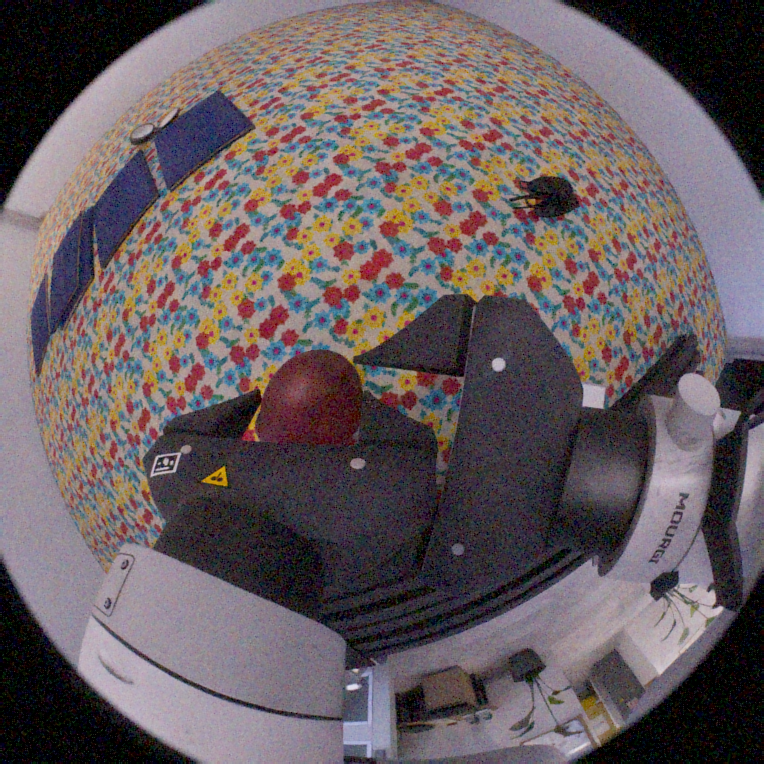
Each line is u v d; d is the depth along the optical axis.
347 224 0.230
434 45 0.193
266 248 0.230
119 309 0.231
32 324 0.211
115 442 0.245
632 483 0.061
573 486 0.074
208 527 0.059
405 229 0.231
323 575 0.078
